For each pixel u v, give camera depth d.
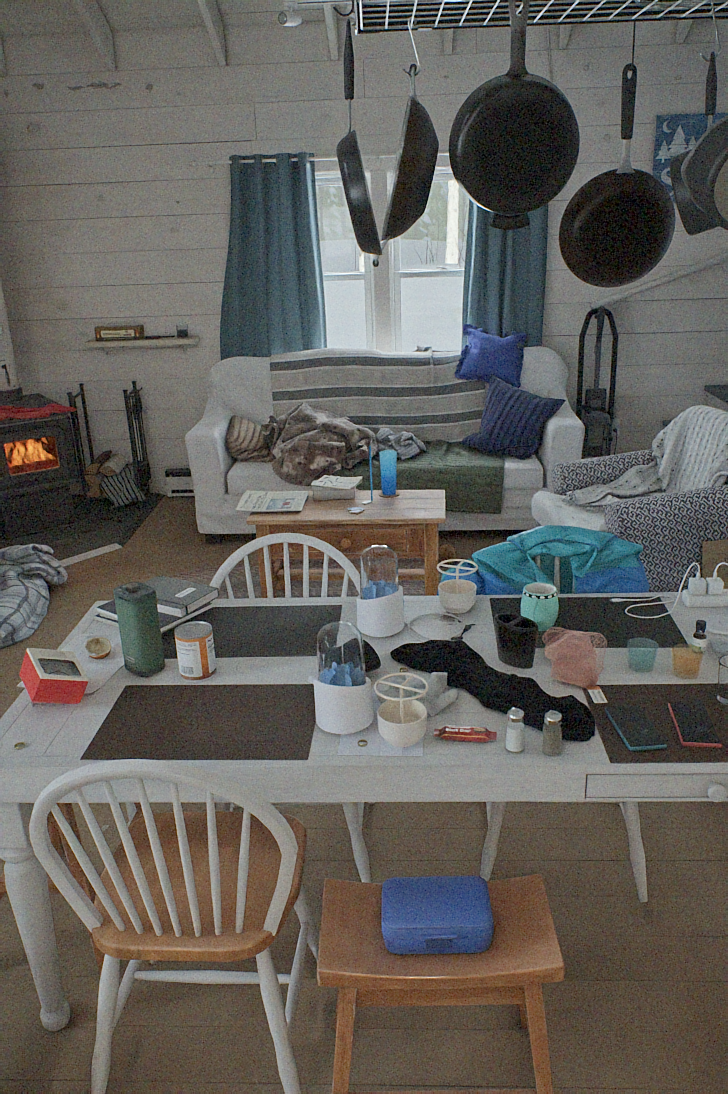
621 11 1.788
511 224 1.657
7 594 4.106
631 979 2.104
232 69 5.060
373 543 3.896
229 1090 1.872
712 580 2.279
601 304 5.351
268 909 1.747
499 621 2.011
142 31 5.015
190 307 5.548
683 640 2.113
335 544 3.912
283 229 5.234
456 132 1.543
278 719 1.844
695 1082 1.851
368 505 4.011
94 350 5.670
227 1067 1.923
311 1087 1.872
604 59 4.960
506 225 1.658
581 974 2.123
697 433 3.988
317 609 2.356
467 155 1.544
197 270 5.465
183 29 5.002
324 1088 1.868
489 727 1.790
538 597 2.143
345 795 1.708
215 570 4.650
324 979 1.598
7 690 3.534
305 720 1.837
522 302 5.391
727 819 2.638
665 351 5.517
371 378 5.246
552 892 2.381
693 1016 2.002
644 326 5.470
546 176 1.563
